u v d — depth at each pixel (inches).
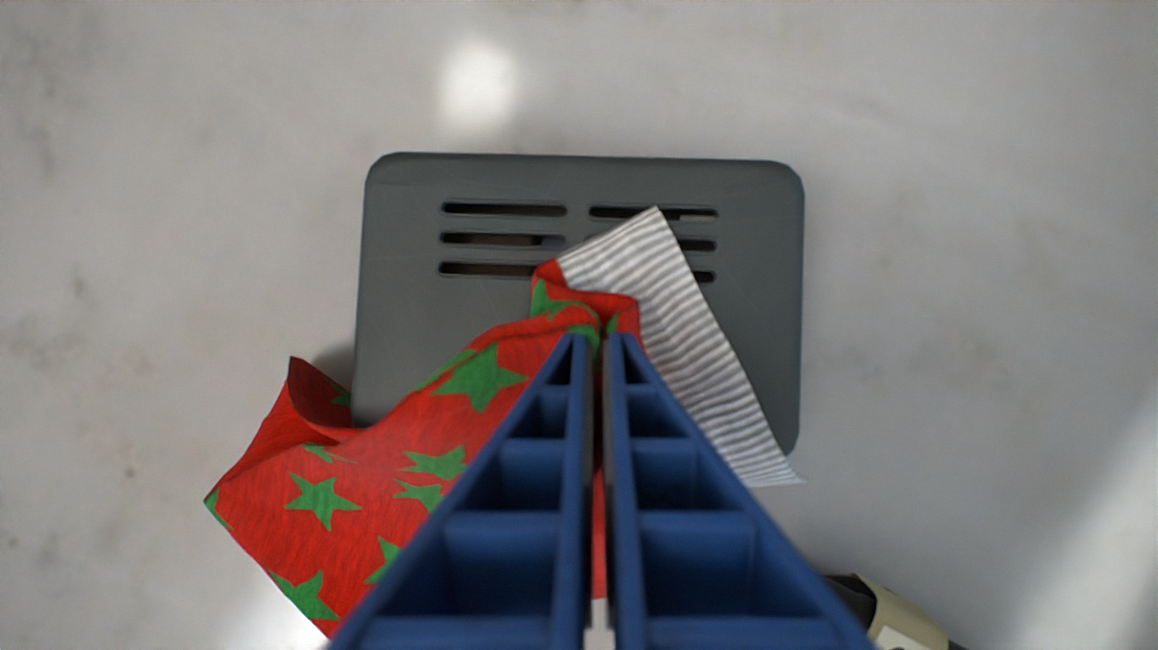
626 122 7.19
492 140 7.27
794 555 2.67
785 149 7.06
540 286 5.31
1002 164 6.91
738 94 7.13
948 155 6.95
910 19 7.06
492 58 7.33
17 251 7.54
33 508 7.34
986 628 6.63
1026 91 6.94
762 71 7.13
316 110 7.42
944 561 6.70
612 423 3.66
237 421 7.26
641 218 5.51
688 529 2.86
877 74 7.05
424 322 5.66
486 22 7.36
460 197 5.71
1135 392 6.68
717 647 2.33
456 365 4.83
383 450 5.25
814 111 7.06
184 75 7.55
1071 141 6.88
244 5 7.55
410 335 5.66
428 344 5.64
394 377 5.65
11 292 7.52
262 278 7.34
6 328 7.49
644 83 7.20
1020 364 6.77
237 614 7.12
